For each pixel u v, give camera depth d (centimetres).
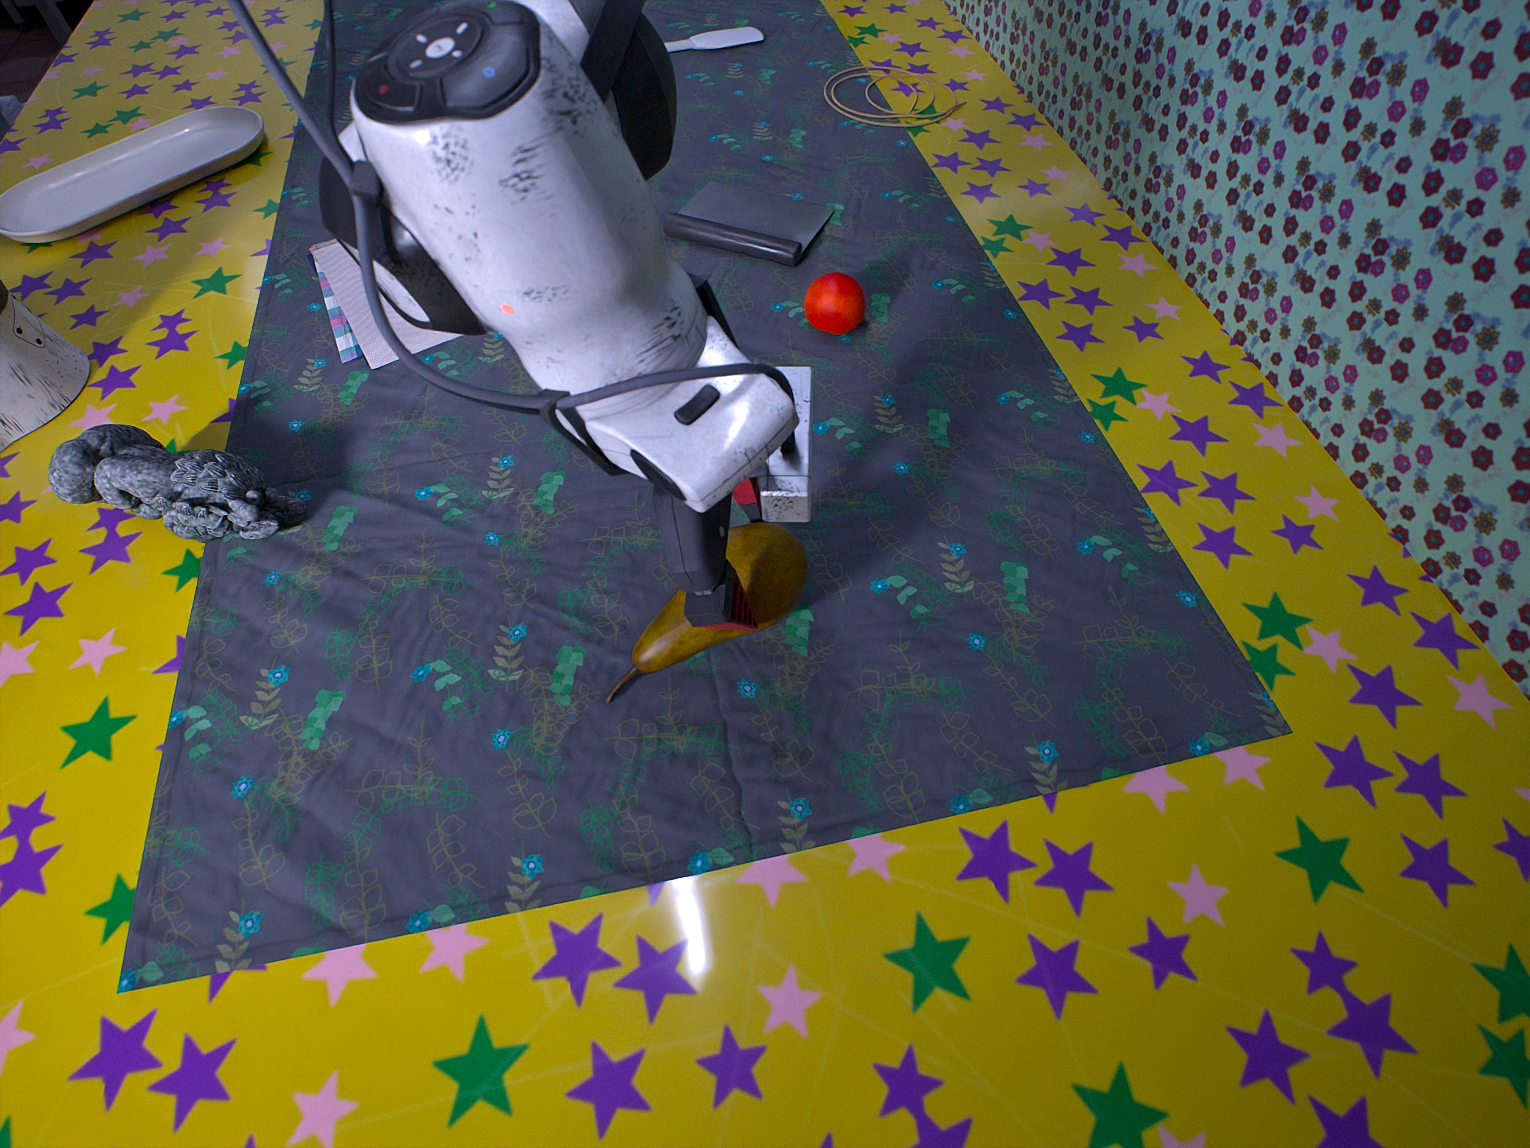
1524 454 51.6
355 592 59.4
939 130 97.4
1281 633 57.2
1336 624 57.6
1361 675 55.3
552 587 59.6
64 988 44.3
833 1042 43.0
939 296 78.8
